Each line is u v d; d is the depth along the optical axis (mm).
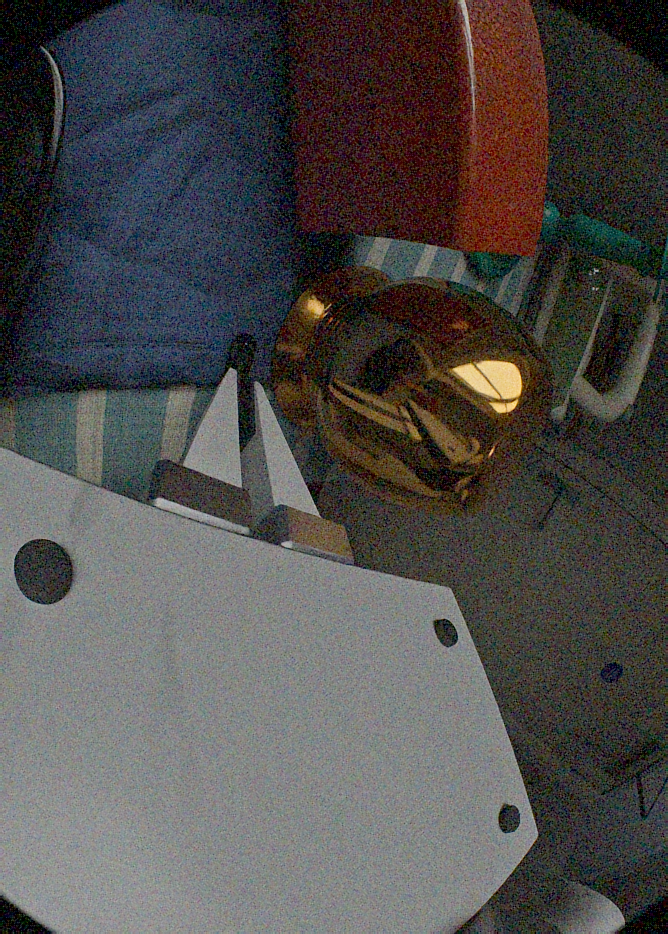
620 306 412
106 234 62
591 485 705
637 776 425
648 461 581
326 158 62
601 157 124
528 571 844
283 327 122
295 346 125
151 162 54
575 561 741
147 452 120
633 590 610
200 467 60
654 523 565
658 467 560
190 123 50
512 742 833
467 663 58
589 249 117
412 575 1141
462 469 91
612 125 71
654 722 470
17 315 57
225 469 65
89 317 75
